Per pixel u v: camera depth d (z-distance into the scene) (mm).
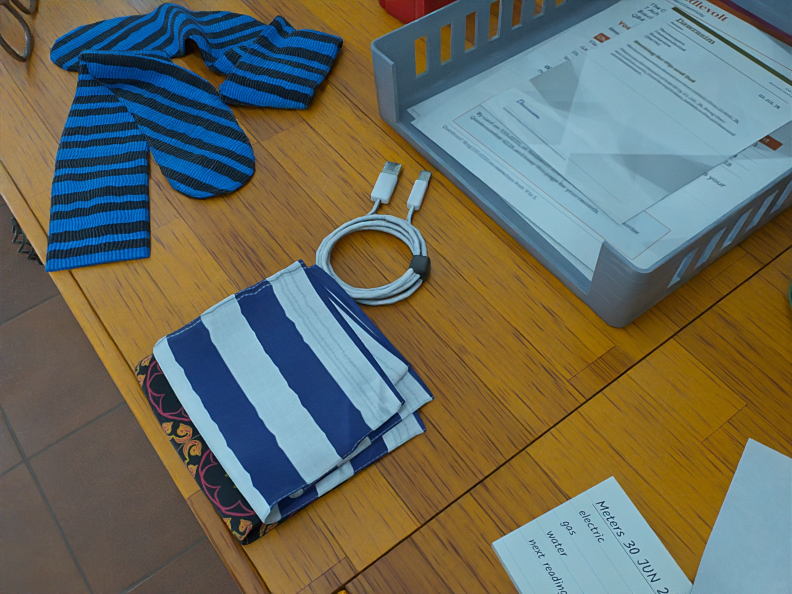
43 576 1287
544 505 394
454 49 571
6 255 1696
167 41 621
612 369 440
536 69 588
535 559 372
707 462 406
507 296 471
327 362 426
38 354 1544
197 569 1289
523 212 503
